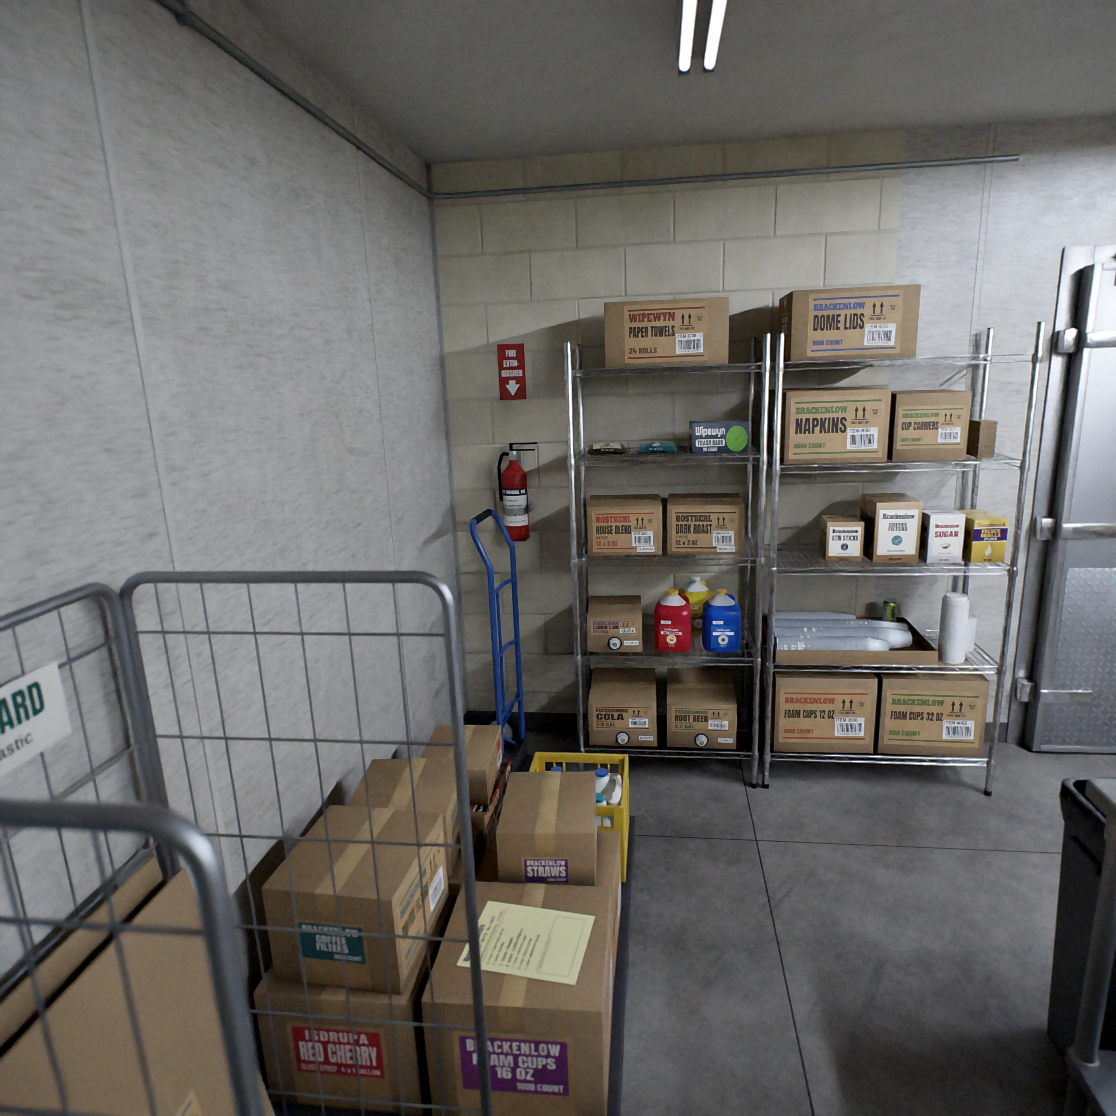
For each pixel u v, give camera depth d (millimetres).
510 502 3328
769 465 3275
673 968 2224
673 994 2132
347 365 2334
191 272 1555
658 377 3242
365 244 2478
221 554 1657
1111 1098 1527
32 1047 1003
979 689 2953
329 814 1872
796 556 3106
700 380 3224
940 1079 1852
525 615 3586
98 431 1294
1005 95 2564
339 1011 1619
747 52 2132
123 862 1349
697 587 3277
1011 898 2459
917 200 2957
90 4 1281
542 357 3281
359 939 1598
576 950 1680
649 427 3298
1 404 1104
